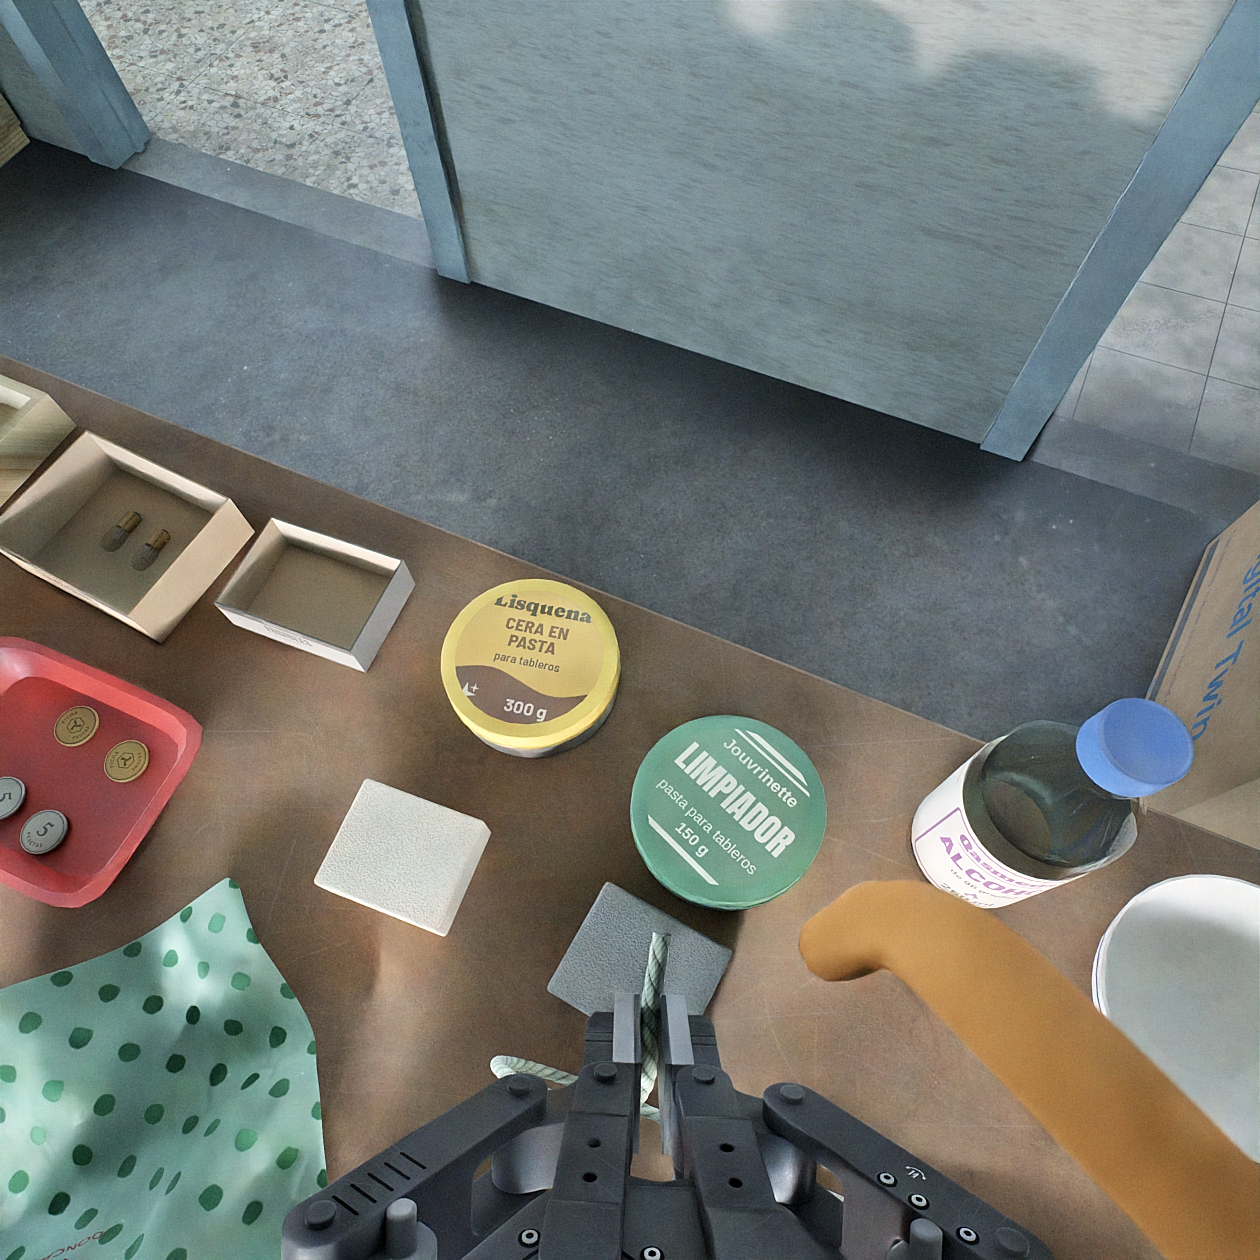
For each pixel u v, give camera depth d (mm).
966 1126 358
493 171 1452
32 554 495
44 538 498
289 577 485
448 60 1308
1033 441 1427
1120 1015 367
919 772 425
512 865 412
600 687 413
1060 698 1288
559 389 1582
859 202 1214
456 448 1530
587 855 413
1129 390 1537
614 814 421
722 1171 144
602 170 1355
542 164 1396
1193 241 1692
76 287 1742
